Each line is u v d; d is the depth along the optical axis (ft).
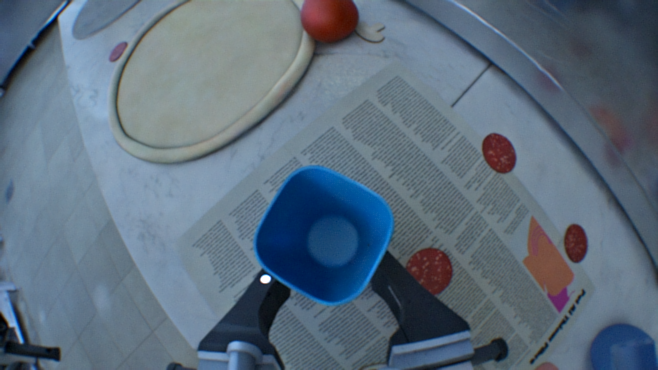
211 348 0.366
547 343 0.613
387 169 0.794
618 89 0.433
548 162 0.762
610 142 0.557
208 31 0.988
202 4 1.048
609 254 0.655
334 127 0.838
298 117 0.860
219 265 0.761
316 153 0.821
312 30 0.808
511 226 0.722
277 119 0.864
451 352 0.338
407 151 0.803
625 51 0.351
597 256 0.662
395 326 0.686
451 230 0.737
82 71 1.077
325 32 0.801
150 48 1.007
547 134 0.786
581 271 0.656
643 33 0.277
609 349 0.510
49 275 3.727
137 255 0.790
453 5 0.729
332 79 0.887
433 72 0.870
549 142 0.779
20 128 4.993
